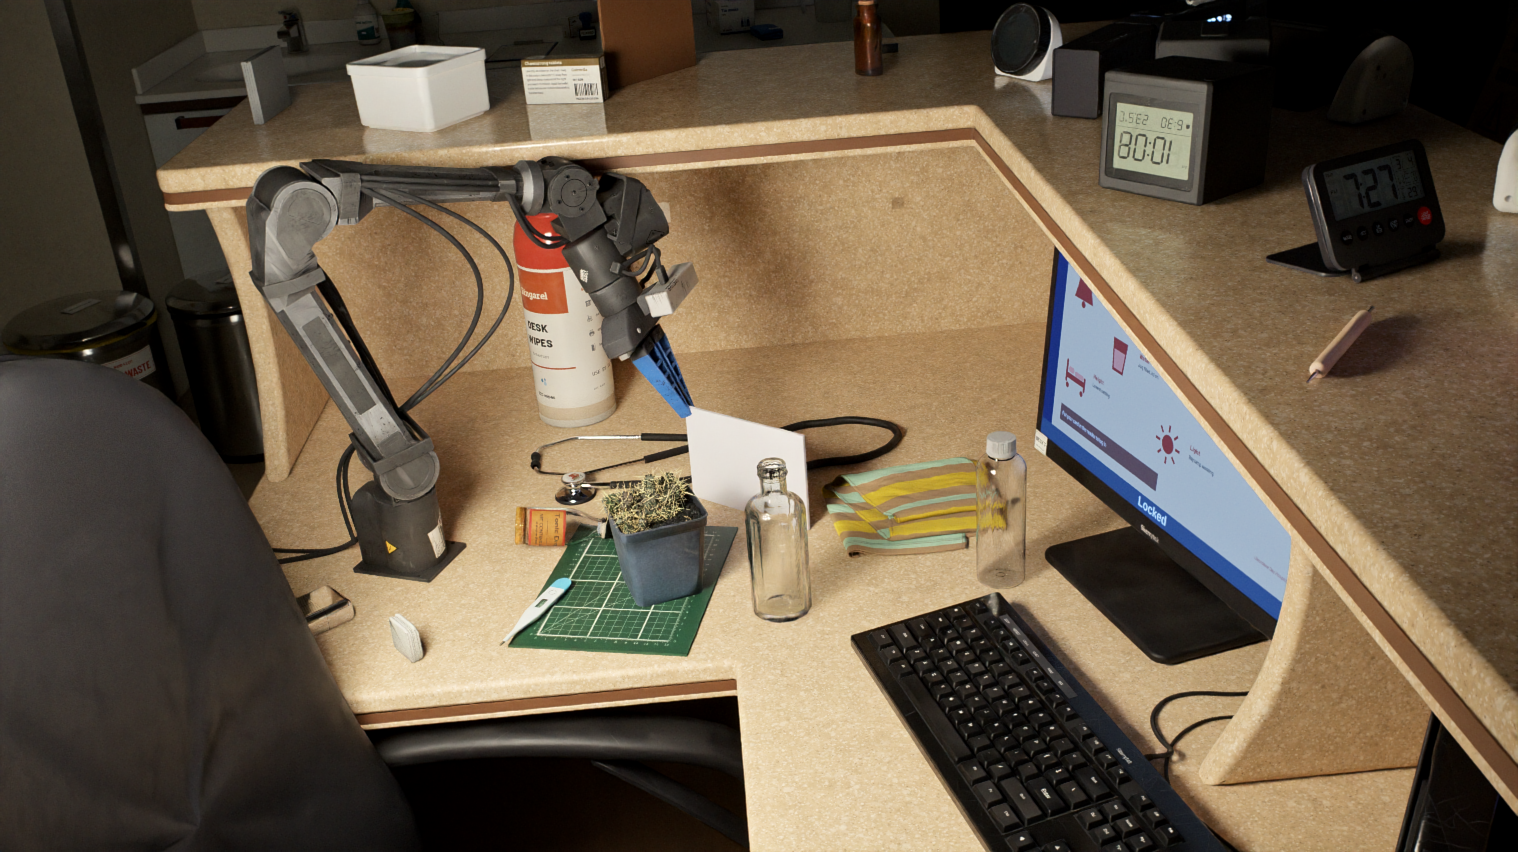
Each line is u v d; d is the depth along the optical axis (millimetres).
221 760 1080
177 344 3786
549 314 1731
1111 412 1371
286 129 1639
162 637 1031
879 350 1962
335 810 1206
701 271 1958
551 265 1702
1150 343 978
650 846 1983
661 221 1504
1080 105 1429
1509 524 675
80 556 958
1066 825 1059
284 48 4158
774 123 1517
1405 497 705
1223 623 1292
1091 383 1400
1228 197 1167
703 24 4051
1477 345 866
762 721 1226
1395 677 1074
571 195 1442
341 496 1530
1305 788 1104
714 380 1905
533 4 4177
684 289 1498
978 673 1231
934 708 1194
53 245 3510
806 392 1849
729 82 1712
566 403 1781
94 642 952
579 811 1949
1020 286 1998
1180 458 1270
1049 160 1305
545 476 1680
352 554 1540
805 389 1858
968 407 1775
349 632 1399
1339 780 1110
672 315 1982
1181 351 911
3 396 937
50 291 3559
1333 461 744
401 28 3830
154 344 3385
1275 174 1217
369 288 1937
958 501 1508
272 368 1709
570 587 1442
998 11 8795
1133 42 1463
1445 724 610
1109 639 1302
